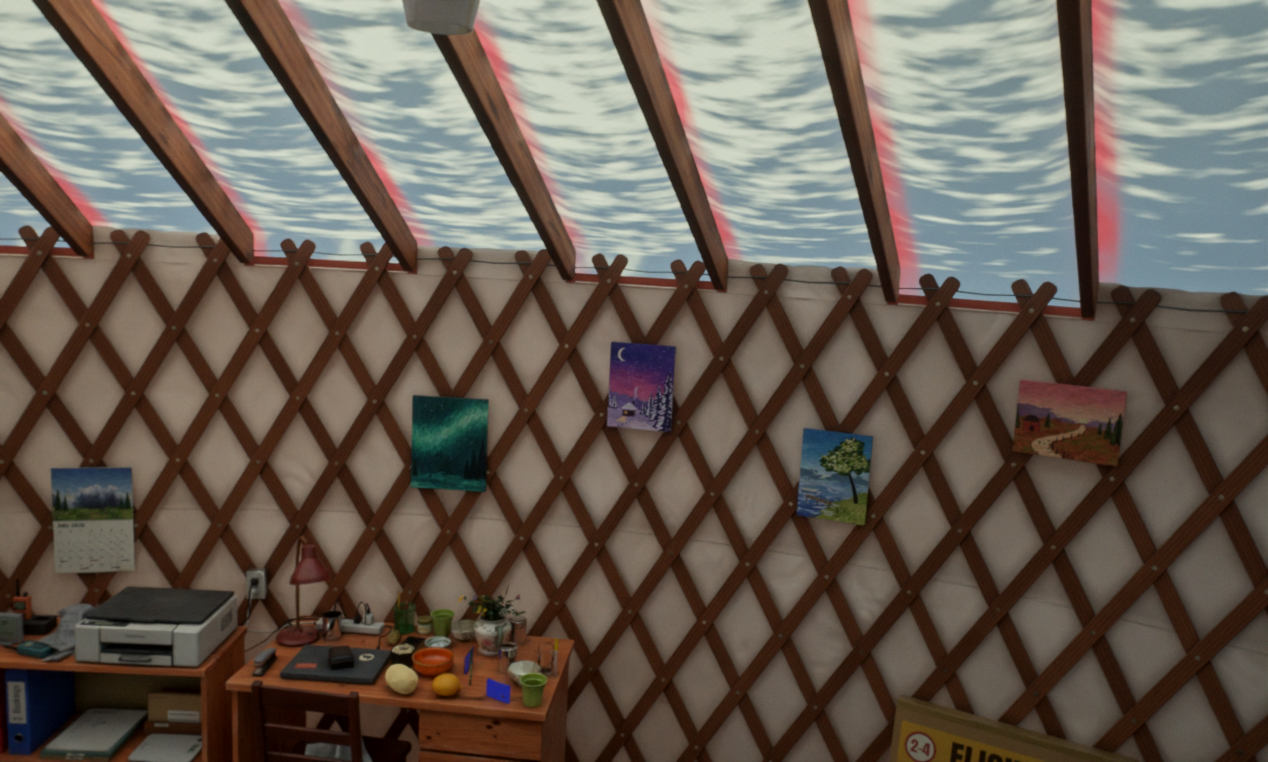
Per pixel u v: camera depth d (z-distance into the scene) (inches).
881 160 100.56
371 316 144.93
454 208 126.89
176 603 131.95
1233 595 114.67
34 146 112.74
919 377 130.80
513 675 129.04
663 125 91.78
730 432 140.81
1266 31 66.09
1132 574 120.68
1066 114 75.62
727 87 89.07
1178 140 81.66
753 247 130.88
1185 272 109.31
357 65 92.91
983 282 125.84
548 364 143.23
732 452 139.54
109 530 142.80
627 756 151.53
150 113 100.66
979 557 128.81
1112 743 122.45
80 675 139.73
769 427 139.01
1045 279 121.99
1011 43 74.51
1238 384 112.40
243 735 130.34
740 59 83.83
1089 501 121.08
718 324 139.17
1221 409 113.62
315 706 119.21
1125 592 119.92
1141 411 118.40
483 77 90.97
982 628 129.23
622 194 116.40
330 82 98.85
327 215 132.90
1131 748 122.63
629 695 149.99
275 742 140.38
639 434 144.11
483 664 135.43
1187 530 115.48
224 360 143.98
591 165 109.57
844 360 134.28
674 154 97.50
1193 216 93.66
